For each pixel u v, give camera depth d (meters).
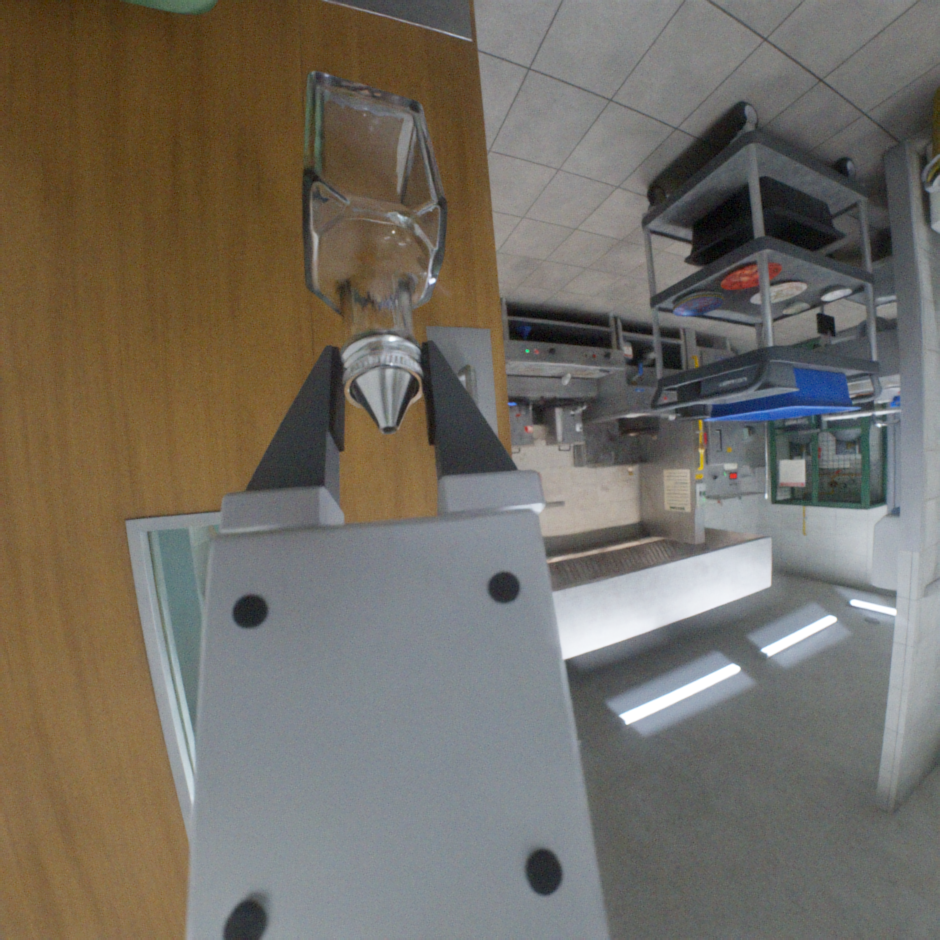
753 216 0.992
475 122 0.578
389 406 0.106
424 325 0.568
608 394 2.961
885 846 1.185
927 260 1.184
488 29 0.802
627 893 1.183
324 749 0.056
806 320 2.916
